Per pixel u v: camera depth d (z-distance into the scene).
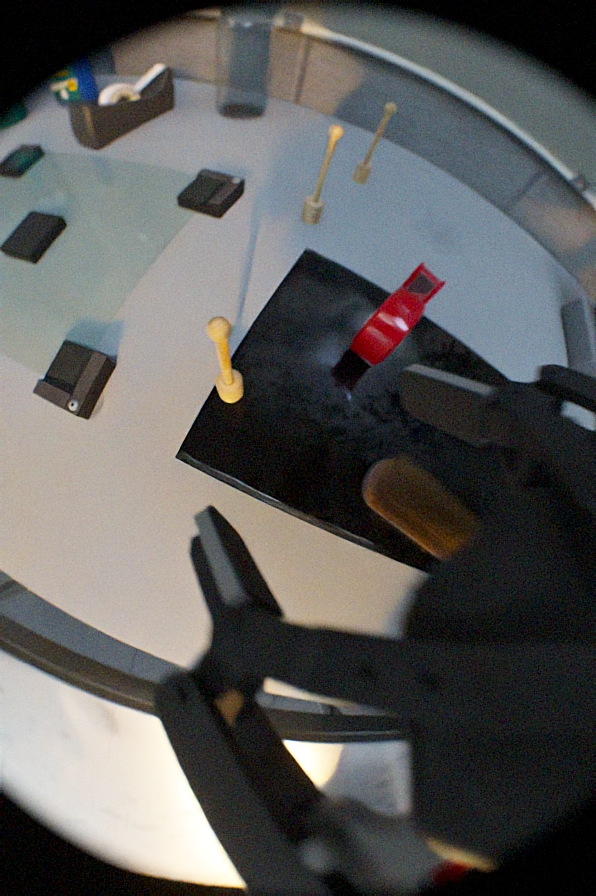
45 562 0.181
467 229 0.309
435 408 0.101
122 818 0.156
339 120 0.291
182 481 0.214
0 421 0.181
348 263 0.261
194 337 0.224
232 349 0.230
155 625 0.197
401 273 0.273
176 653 0.198
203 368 0.224
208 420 0.221
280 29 0.164
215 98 0.254
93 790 0.156
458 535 0.245
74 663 0.206
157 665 0.949
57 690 0.171
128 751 0.177
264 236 0.245
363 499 0.242
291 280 0.246
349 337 0.252
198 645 0.203
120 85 0.162
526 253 0.336
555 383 0.069
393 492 0.223
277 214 0.251
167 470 0.212
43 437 0.190
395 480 0.222
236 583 0.062
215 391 0.224
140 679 0.233
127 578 0.197
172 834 0.165
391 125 0.282
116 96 0.171
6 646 0.169
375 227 0.274
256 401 0.230
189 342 0.223
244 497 0.222
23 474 0.183
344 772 0.218
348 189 0.274
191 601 0.206
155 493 0.208
